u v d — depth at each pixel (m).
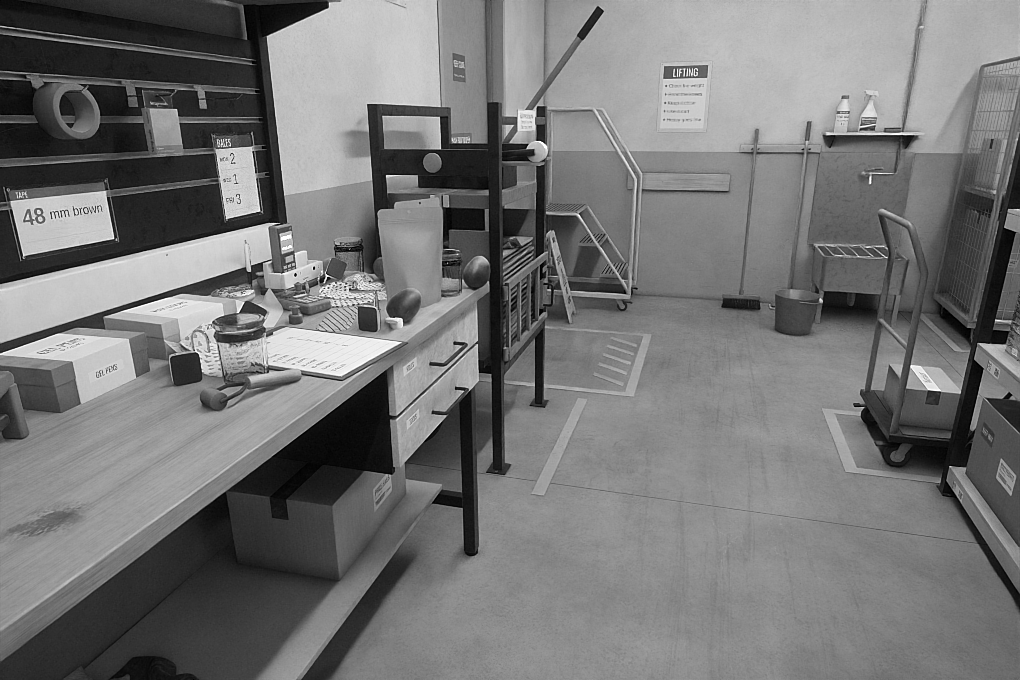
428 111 2.795
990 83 4.125
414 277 1.632
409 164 2.399
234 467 0.904
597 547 2.207
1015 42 4.246
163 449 0.941
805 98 4.664
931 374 2.808
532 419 3.160
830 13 4.471
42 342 1.163
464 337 1.798
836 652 1.767
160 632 1.533
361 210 2.572
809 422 3.113
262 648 1.484
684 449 2.863
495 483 2.602
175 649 1.483
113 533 0.749
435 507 2.442
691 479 2.623
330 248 2.381
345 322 1.521
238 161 1.810
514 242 2.766
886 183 4.679
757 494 2.516
